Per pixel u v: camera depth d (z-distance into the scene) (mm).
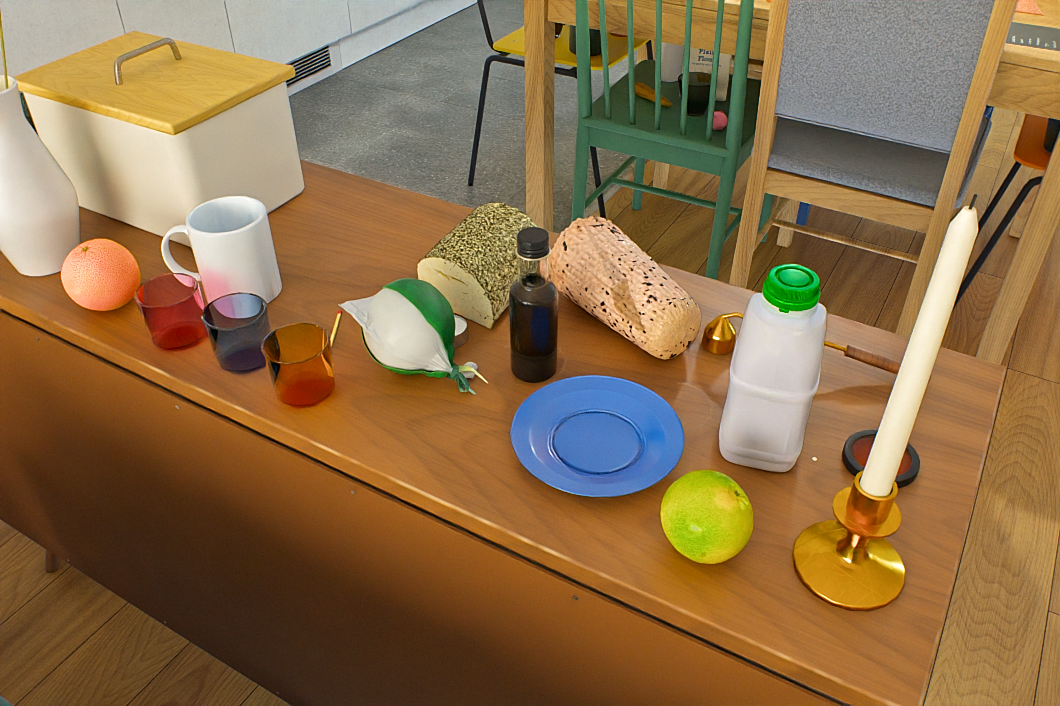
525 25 2171
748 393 697
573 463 746
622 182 2369
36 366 1002
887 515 615
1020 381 2031
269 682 1192
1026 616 1531
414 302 794
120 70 995
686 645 652
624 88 2236
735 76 1838
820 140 1923
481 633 803
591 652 725
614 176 2392
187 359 868
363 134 3095
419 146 3015
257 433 841
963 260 487
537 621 741
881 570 649
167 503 1022
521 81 3468
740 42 1783
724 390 827
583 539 690
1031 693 1415
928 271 1838
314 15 3245
